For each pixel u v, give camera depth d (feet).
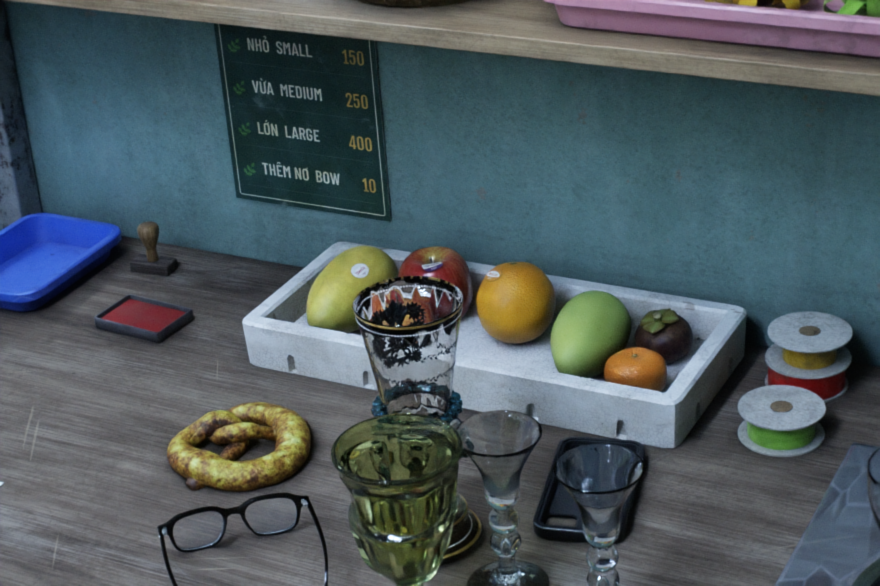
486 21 5.768
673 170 6.506
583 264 6.852
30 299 7.186
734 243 6.523
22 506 6.052
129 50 7.392
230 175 7.438
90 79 7.553
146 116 7.503
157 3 6.198
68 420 6.517
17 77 7.731
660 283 6.735
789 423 5.977
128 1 6.251
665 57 5.429
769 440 6.019
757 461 5.985
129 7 6.260
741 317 6.473
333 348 6.550
